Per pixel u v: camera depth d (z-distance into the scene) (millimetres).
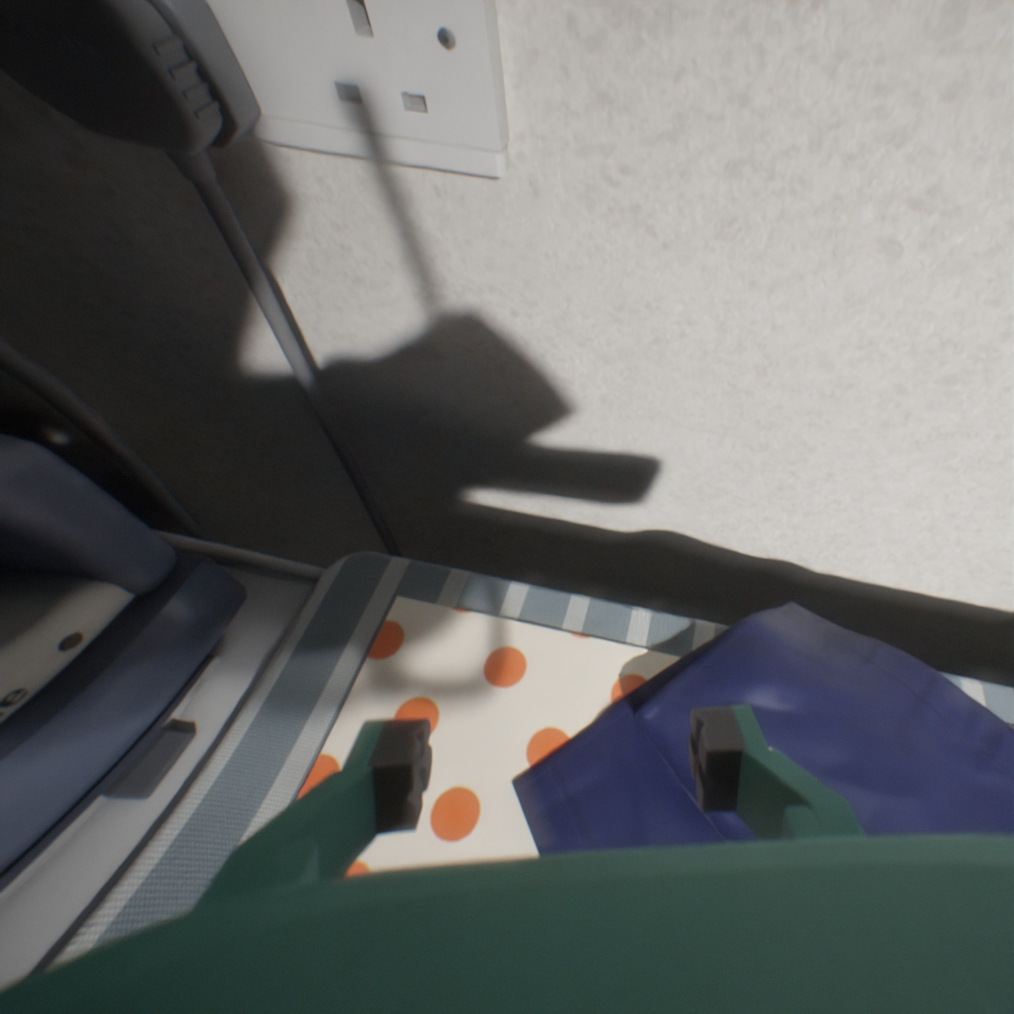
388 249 260
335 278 278
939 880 104
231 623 292
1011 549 330
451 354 301
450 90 195
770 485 330
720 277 237
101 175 262
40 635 226
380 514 394
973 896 103
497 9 183
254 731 253
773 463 315
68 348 361
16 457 199
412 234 251
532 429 334
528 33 186
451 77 192
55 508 209
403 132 209
